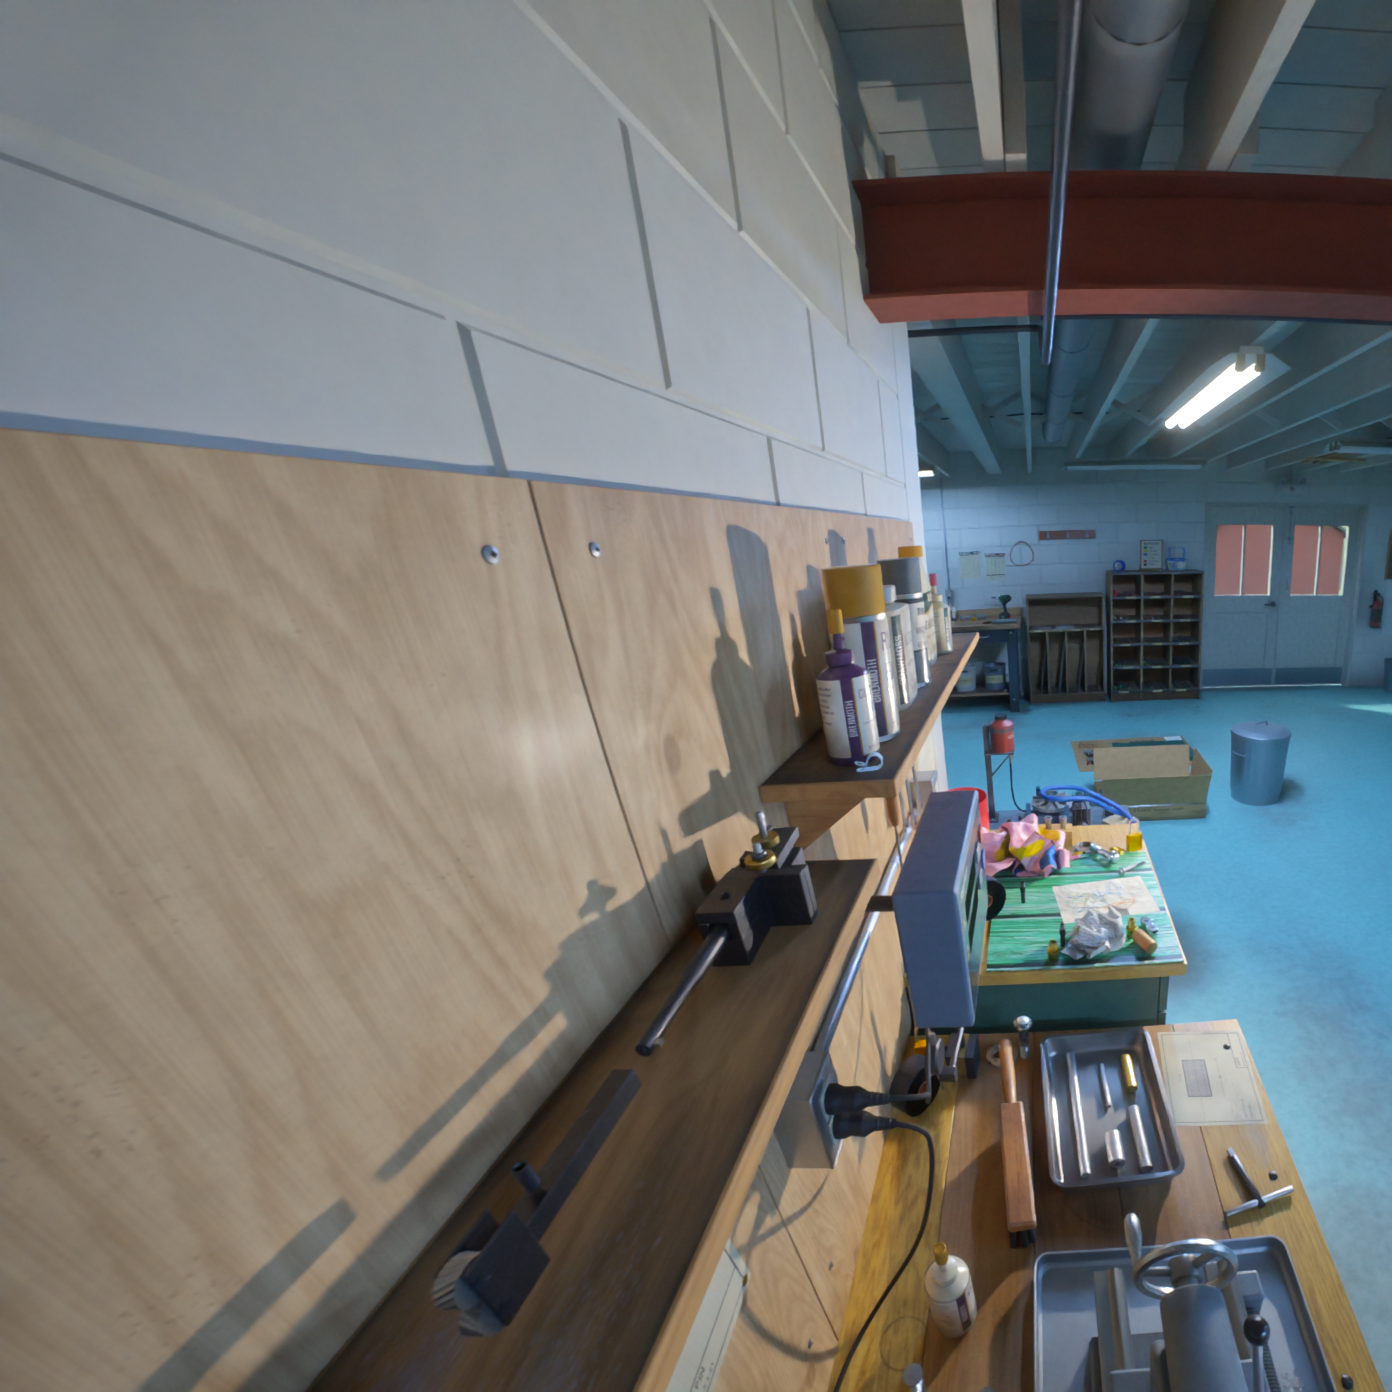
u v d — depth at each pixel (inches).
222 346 6.97
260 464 7.03
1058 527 237.64
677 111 17.49
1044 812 88.43
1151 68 30.12
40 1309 4.83
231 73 6.80
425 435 9.99
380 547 8.69
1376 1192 59.79
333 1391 6.85
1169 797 144.48
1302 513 240.31
